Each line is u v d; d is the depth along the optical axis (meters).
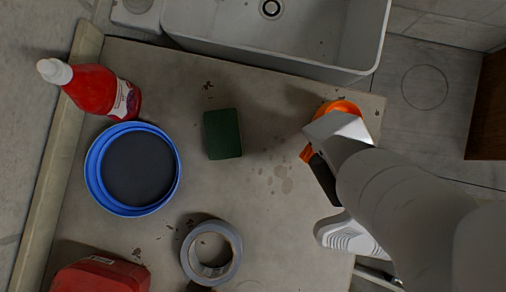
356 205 0.237
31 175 0.493
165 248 0.538
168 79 0.554
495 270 0.104
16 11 0.403
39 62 0.327
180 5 0.672
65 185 0.538
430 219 0.173
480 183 1.430
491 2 1.105
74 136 0.532
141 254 0.537
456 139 1.442
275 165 0.544
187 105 0.551
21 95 0.439
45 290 0.535
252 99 0.551
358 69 0.686
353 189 0.243
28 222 0.482
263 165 0.544
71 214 0.542
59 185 0.521
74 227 0.541
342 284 0.532
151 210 0.522
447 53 1.464
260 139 0.547
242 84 0.552
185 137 0.548
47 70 0.327
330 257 0.535
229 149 0.514
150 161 0.540
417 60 1.463
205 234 0.539
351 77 0.624
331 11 0.916
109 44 0.558
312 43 0.911
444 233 0.173
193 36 0.598
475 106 1.434
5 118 0.421
